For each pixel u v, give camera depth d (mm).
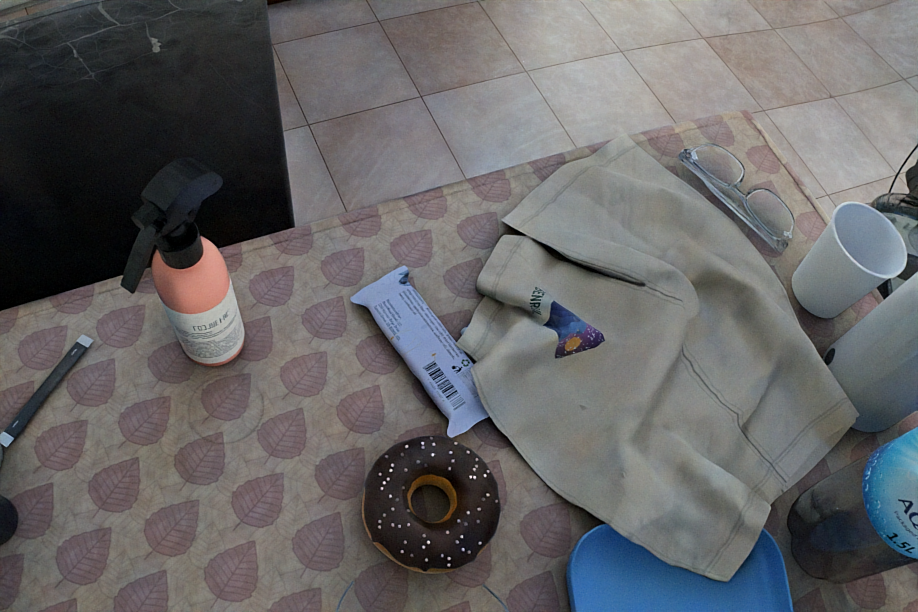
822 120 1793
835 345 579
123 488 532
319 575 510
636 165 684
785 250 652
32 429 550
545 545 524
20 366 573
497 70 1797
